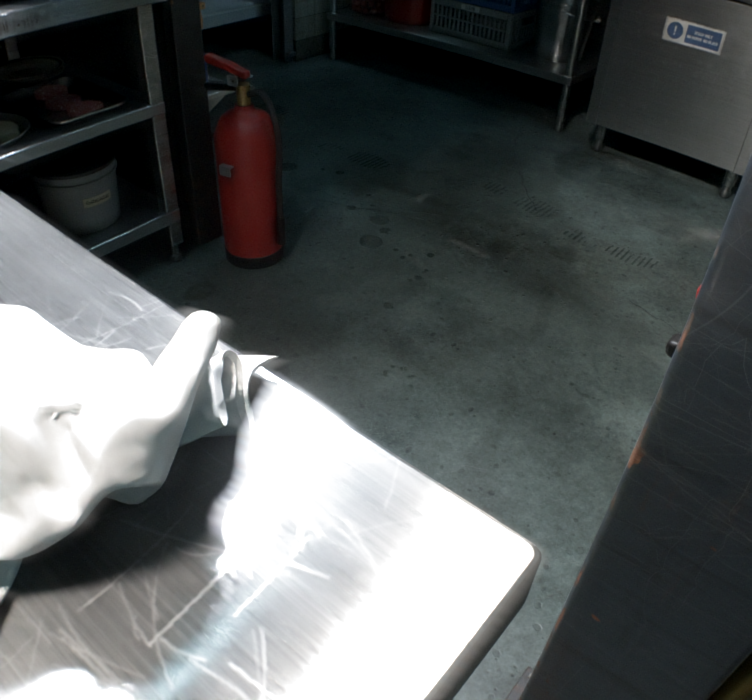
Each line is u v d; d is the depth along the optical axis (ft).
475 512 1.147
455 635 0.973
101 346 1.422
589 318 5.464
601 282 5.884
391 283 5.689
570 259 6.146
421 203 6.807
